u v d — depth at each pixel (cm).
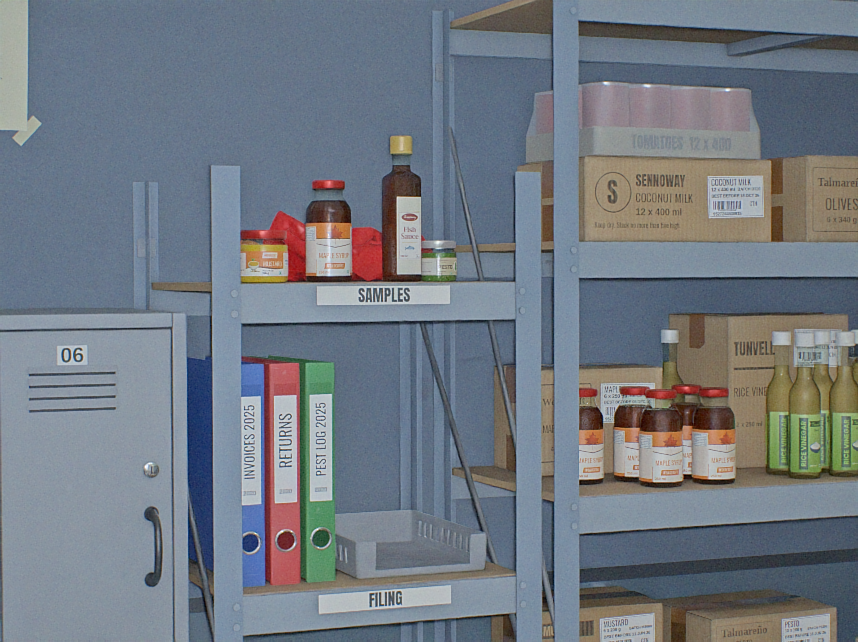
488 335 311.5
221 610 245.0
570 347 264.6
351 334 301.8
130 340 242.5
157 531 240.2
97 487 241.2
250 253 254.9
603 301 320.0
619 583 322.5
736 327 303.2
